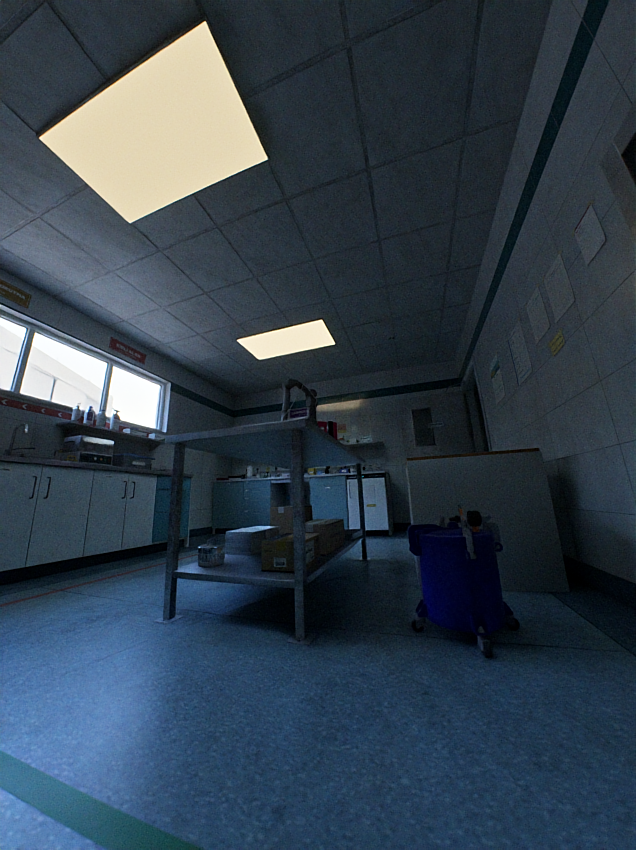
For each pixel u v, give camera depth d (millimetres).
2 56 1227
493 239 2242
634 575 1135
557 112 1234
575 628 1036
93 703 731
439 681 791
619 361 1101
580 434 1427
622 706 646
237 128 1556
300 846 410
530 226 1639
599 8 921
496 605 986
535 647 930
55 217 2013
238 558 1610
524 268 1797
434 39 1252
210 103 1441
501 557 1523
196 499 4510
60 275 2552
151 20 1163
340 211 2104
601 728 590
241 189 1914
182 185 1845
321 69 1346
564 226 1324
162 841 418
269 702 734
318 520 1951
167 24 1177
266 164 1766
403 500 4380
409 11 1171
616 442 1172
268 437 1418
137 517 2818
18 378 2552
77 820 446
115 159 1666
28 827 434
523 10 1164
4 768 537
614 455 1192
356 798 479
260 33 1220
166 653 989
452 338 3956
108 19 1151
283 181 1875
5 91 1343
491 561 1027
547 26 1196
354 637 1080
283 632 1143
